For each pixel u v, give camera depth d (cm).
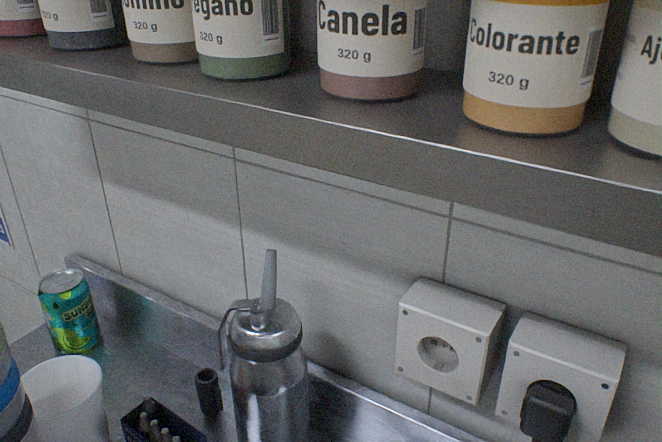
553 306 47.8
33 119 80.9
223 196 65.3
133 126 69.0
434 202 50.0
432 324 49.0
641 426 47.9
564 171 27.5
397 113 35.1
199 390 68.7
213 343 74.8
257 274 67.6
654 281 42.3
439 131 32.3
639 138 28.8
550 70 29.2
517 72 29.7
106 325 87.6
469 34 32.0
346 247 58.0
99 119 72.3
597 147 30.1
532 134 31.8
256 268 67.3
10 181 92.7
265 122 36.8
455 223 49.8
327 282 61.7
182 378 77.7
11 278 109.3
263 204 62.1
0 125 86.9
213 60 41.2
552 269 46.5
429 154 31.2
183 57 45.9
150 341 84.3
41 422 59.4
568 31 28.3
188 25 44.9
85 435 63.0
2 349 47.6
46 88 48.9
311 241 60.4
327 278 61.4
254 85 40.8
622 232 27.1
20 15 55.1
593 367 42.9
